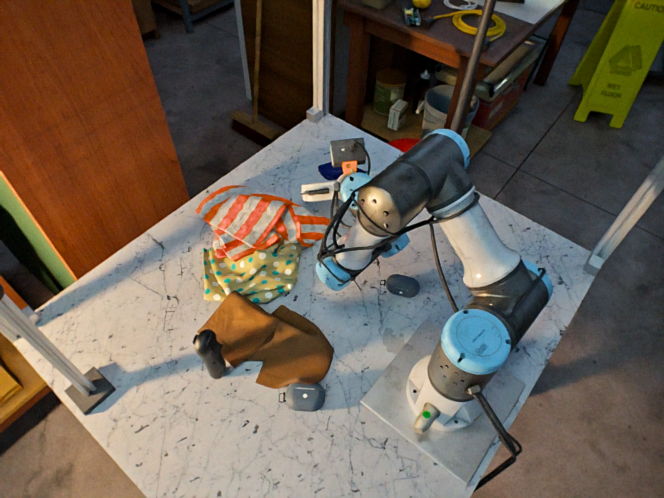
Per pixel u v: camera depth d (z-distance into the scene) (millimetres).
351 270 760
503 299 662
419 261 957
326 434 741
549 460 1574
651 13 2313
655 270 2085
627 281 2043
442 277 707
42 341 617
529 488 1518
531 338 856
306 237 966
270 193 1005
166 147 1041
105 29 791
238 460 713
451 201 639
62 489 1475
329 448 728
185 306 877
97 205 969
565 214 2281
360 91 2183
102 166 930
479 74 1726
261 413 759
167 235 981
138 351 819
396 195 579
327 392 784
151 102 946
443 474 709
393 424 744
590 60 2739
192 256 949
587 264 938
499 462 1567
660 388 1741
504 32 1756
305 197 962
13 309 554
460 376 623
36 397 1450
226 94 2812
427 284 923
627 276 2060
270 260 894
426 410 707
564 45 3303
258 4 2066
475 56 833
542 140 2629
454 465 708
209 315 867
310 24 2034
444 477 706
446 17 1815
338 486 695
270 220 962
